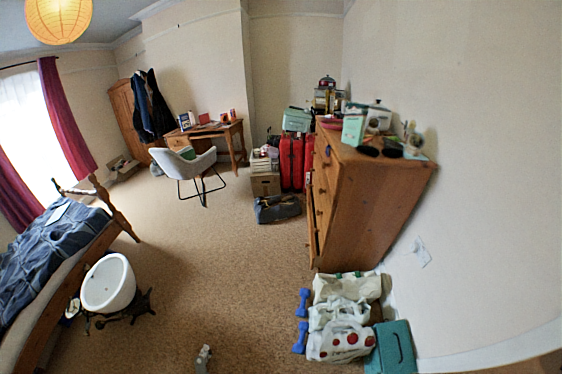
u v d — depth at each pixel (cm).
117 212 101.8
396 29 63.8
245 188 204.2
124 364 43.4
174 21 133.3
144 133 196.0
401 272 75.8
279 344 72.6
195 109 218.7
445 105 46.0
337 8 147.2
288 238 139.9
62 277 47.5
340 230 78.9
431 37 41.6
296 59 200.3
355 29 126.2
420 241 63.3
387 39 76.5
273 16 160.4
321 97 175.5
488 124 28.5
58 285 42.6
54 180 89.2
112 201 181.6
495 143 27.1
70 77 101.4
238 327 79.9
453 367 23.9
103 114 187.0
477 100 30.7
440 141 52.2
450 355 27.5
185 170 138.1
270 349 70.1
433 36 40.2
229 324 80.9
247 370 59.3
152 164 229.6
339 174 59.8
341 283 87.2
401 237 81.1
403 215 71.6
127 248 118.7
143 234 135.9
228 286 102.7
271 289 102.3
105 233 90.1
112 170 212.7
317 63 201.7
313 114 177.7
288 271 114.0
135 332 62.9
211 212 167.3
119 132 232.8
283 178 177.9
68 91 106.7
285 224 153.7
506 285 19.6
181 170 136.2
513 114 19.3
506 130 22.6
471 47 25.6
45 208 93.2
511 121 20.4
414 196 64.0
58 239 55.3
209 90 201.3
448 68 39.1
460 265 38.7
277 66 208.2
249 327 80.4
